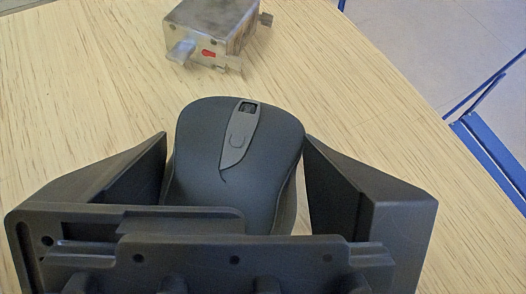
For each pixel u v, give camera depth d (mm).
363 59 240
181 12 202
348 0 1489
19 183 164
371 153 200
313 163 144
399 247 93
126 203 106
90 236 80
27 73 201
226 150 144
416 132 212
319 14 261
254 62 226
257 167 142
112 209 79
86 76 204
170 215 80
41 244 78
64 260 69
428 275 165
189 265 69
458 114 1213
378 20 1440
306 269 71
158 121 194
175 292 64
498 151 578
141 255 71
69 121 187
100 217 77
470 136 587
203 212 80
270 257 70
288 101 212
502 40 1513
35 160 172
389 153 201
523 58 1465
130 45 222
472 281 165
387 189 98
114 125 189
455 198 190
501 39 1516
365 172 111
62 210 76
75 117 188
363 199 96
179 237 69
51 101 192
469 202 190
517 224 186
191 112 163
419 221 91
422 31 1446
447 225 181
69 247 73
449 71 1331
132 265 68
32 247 80
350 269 72
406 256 94
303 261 71
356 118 212
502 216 188
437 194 190
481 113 1233
